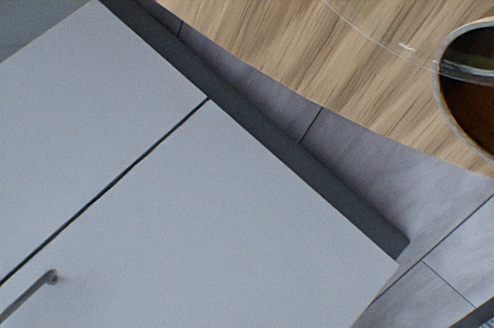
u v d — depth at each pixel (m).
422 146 0.341
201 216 1.542
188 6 0.379
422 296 1.779
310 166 1.713
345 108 0.356
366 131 1.580
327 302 1.529
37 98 1.563
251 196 1.583
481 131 0.251
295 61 0.358
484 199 1.497
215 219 1.546
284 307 1.506
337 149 1.663
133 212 1.513
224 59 1.713
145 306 1.446
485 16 0.229
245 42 0.370
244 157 1.615
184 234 1.519
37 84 1.576
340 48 0.337
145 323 1.434
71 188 1.505
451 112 0.248
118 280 1.454
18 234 1.446
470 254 1.607
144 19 1.768
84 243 1.467
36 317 1.394
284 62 0.362
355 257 1.581
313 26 0.339
